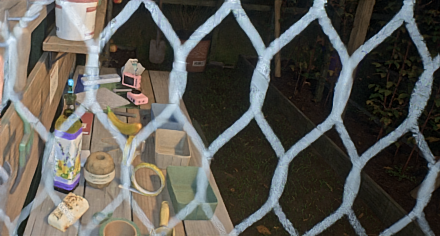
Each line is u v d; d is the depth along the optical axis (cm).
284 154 276.7
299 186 240.5
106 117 139.4
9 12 61.3
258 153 272.9
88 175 98.0
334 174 256.6
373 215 219.1
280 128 316.1
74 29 93.1
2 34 58.2
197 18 626.4
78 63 366.8
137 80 166.6
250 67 428.4
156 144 118.0
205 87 392.3
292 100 344.7
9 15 61.5
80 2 90.7
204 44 425.5
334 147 263.0
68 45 90.8
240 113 338.6
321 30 685.9
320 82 342.7
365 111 327.4
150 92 165.4
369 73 465.2
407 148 274.7
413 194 218.2
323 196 232.5
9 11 61.3
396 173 237.1
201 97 366.8
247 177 245.2
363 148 268.3
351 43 295.0
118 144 122.0
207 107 345.5
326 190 234.4
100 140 123.5
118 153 116.9
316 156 276.0
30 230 84.3
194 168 103.2
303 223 208.1
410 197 218.6
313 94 362.3
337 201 228.9
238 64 468.6
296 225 206.1
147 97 159.9
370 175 237.9
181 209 89.2
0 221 51.2
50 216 86.3
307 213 216.3
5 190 49.9
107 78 171.0
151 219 90.5
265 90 383.6
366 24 287.3
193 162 115.3
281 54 524.3
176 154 118.4
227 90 389.8
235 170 252.1
